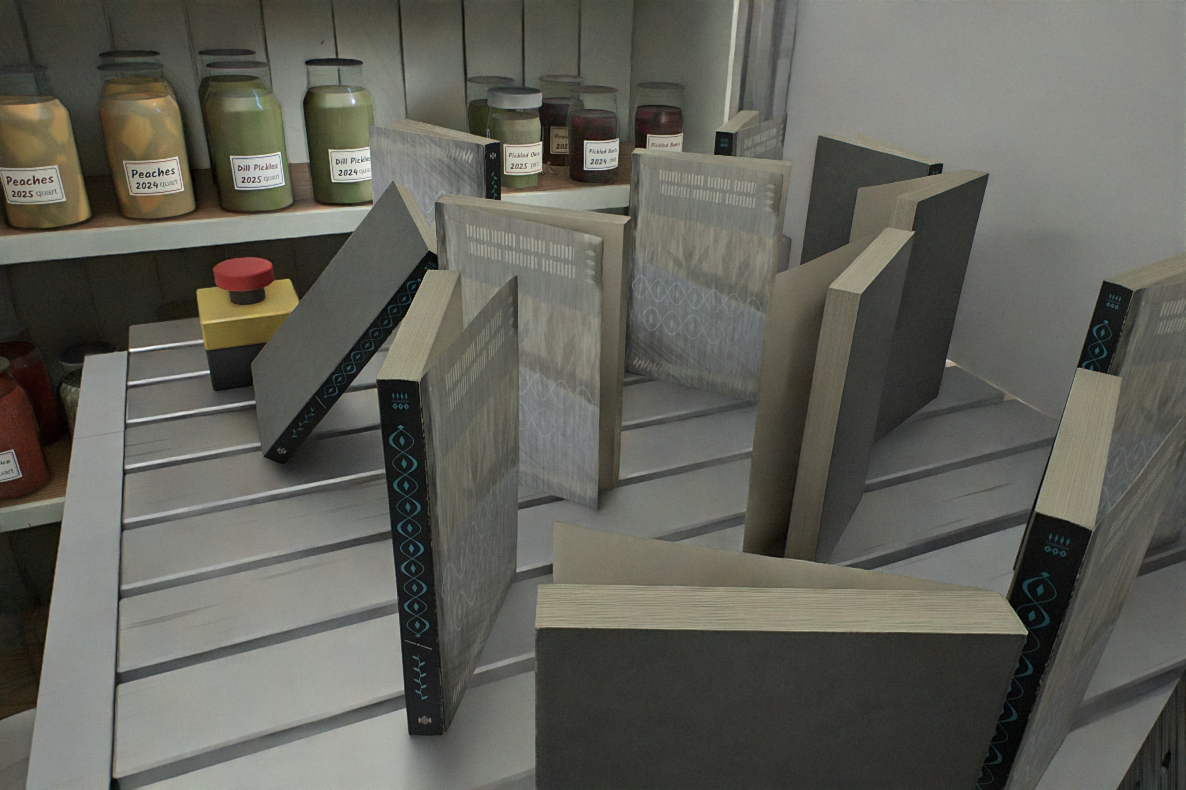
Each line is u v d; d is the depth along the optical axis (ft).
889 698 0.660
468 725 1.228
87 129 3.979
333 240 4.644
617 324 1.580
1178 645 1.412
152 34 3.924
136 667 1.310
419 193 2.168
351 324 1.748
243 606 1.427
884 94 2.407
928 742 0.683
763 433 1.440
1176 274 1.351
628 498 1.733
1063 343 2.023
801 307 1.386
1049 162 1.980
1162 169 1.752
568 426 1.637
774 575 0.711
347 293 1.826
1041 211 2.019
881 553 1.606
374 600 1.449
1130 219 1.829
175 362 2.204
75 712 1.240
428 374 0.983
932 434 1.996
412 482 1.020
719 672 0.647
